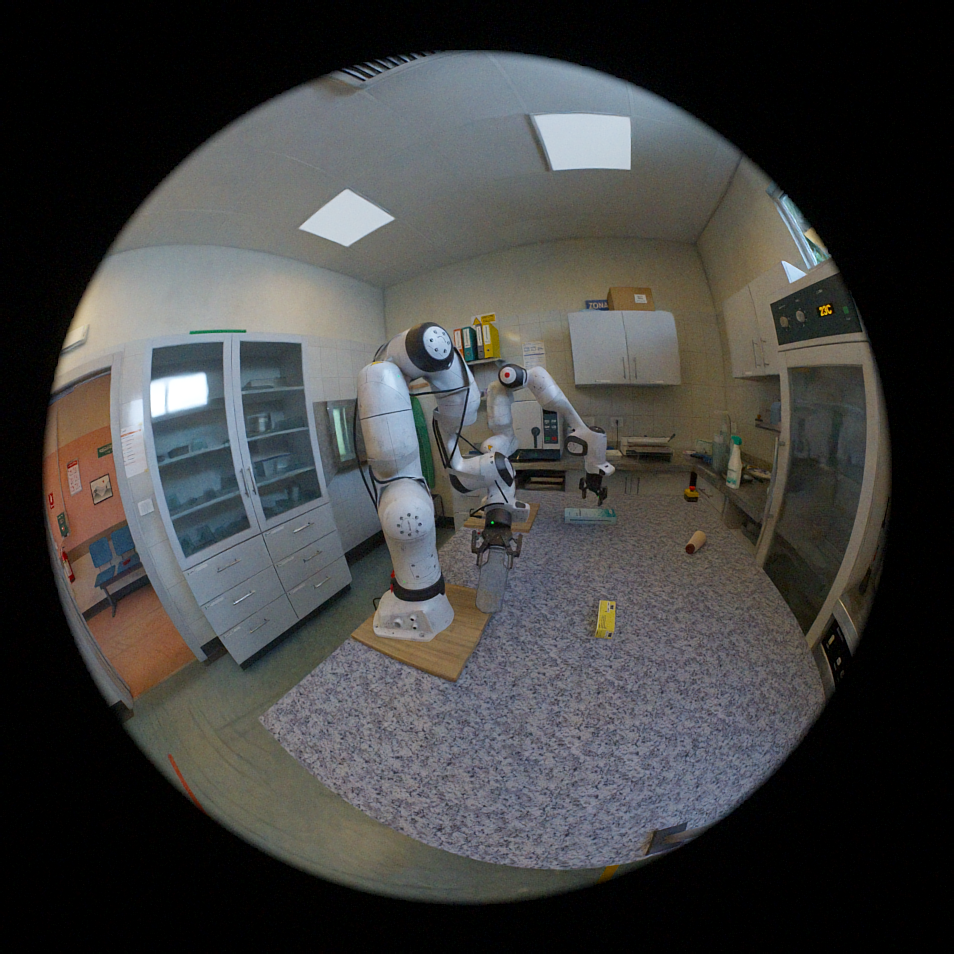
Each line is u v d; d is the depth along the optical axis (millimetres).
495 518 697
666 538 861
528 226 1587
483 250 2023
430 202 1225
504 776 235
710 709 208
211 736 382
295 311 1677
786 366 384
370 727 334
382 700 404
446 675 458
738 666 255
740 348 893
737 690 203
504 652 527
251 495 1188
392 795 192
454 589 760
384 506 461
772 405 794
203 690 655
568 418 1101
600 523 1087
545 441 1807
